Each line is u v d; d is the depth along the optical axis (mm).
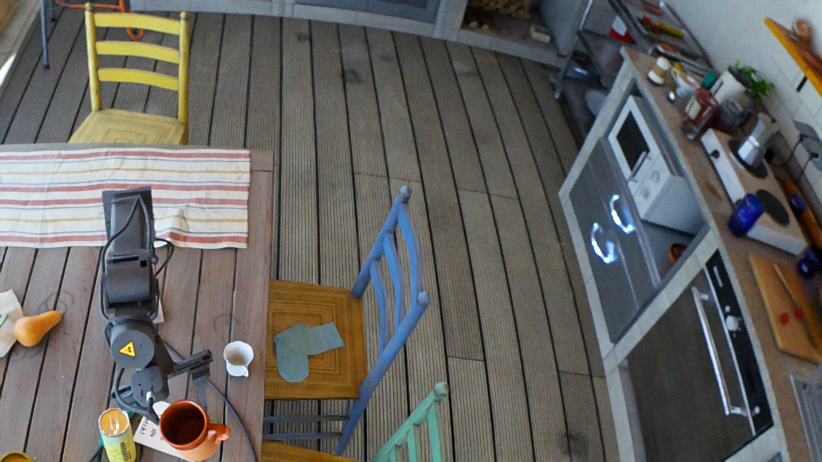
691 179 1650
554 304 2497
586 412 2311
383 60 3107
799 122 1519
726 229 1551
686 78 1786
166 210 1688
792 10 1409
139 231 1038
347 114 2929
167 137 2216
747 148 1547
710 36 2026
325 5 3151
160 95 2953
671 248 1983
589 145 2388
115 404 1477
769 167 1712
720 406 1609
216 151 1775
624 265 2163
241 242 1644
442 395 1346
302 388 1835
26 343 1496
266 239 1651
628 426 2184
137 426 1457
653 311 2005
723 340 1587
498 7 3210
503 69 3144
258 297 1582
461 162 2799
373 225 2628
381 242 1722
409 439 1494
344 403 2092
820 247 1532
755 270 1473
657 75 1797
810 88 1461
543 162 2833
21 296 1590
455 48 3198
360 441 2264
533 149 2869
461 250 2589
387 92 2990
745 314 1448
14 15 3320
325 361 1865
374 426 2285
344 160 2777
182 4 3235
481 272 2547
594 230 2353
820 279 1508
